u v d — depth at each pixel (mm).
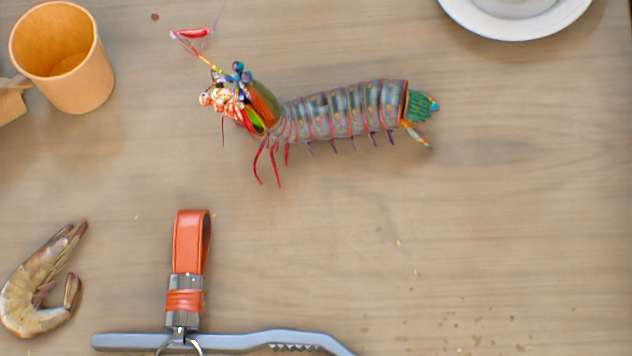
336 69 799
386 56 798
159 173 783
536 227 731
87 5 851
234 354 722
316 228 751
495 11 797
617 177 738
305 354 716
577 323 702
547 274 717
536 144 755
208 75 811
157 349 720
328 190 761
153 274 753
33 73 799
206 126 794
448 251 732
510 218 736
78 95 785
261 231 755
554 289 712
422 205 748
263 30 821
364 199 755
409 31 804
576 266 717
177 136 794
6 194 792
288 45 813
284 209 760
